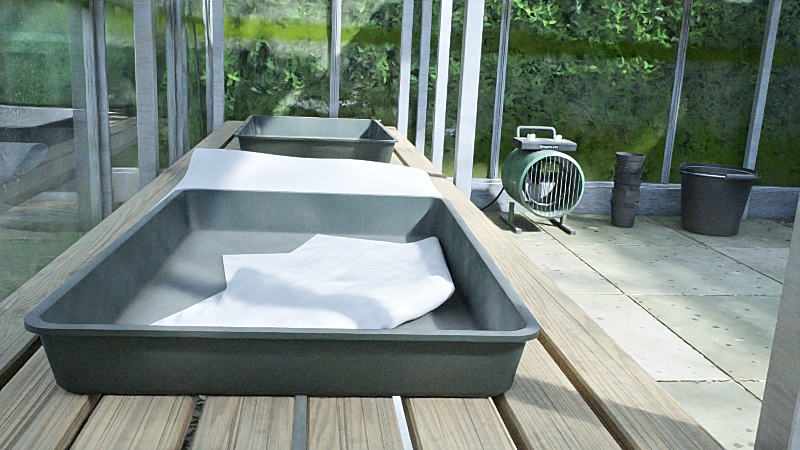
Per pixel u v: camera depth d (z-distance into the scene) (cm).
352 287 58.5
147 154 119.3
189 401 43.8
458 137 124.9
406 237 83.8
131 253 60.5
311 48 253.3
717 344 136.6
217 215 82.3
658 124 274.5
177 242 75.4
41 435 39.0
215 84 205.8
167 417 41.6
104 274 53.8
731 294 167.8
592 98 265.1
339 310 53.2
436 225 83.4
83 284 49.6
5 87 185.0
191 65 247.2
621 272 181.0
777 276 184.4
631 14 260.0
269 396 44.7
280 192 82.7
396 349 43.6
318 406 43.7
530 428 42.4
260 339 42.6
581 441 41.2
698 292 167.9
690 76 272.9
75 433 41.6
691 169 223.9
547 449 40.2
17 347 49.9
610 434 44.4
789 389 37.7
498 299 52.4
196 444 38.9
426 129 262.0
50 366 47.3
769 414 39.3
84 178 193.9
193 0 245.5
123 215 89.0
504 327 49.7
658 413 45.0
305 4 248.9
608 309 152.9
